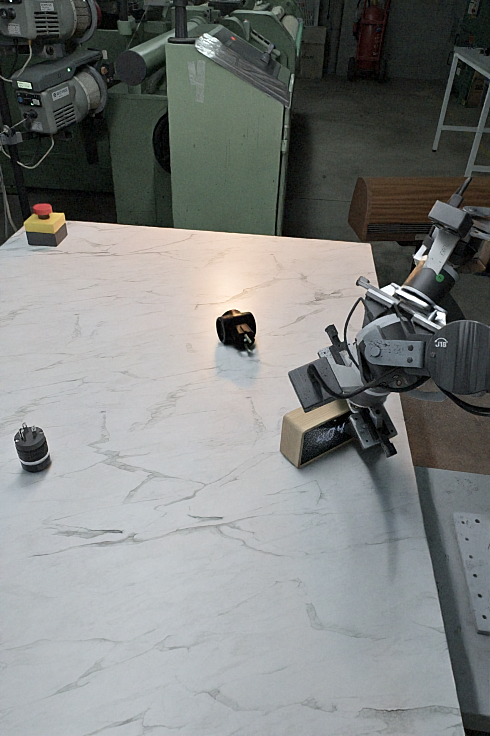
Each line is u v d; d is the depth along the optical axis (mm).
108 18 4909
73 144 3329
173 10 2546
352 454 738
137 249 1233
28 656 512
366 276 1165
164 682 497
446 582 877
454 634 809
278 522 644
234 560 601
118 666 507
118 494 669
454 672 765
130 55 1598
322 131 5168
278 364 898
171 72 1562
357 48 7371
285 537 628
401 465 725
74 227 1320
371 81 7533
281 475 703
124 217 2962
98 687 492
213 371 876
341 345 680
